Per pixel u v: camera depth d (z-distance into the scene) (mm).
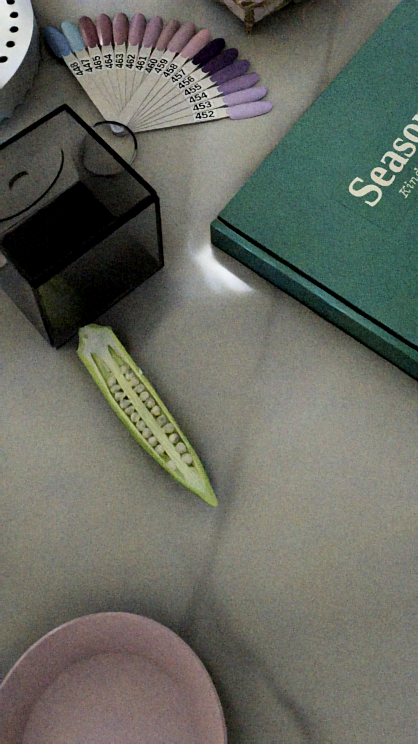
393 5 603
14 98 539
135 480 417
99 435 429
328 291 457
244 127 540
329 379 447
